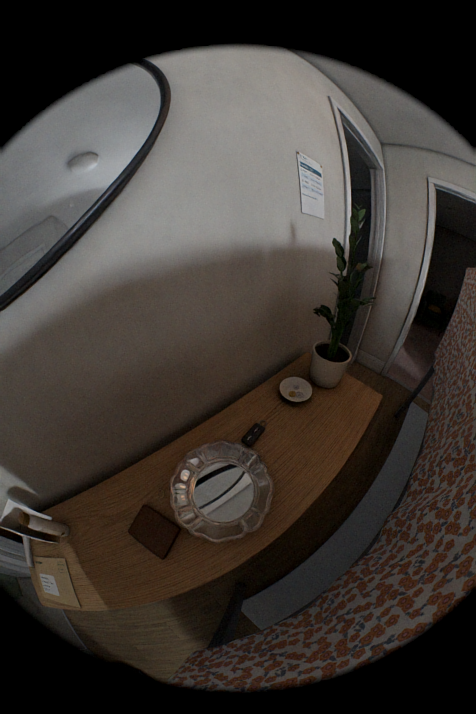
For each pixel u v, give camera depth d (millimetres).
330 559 404
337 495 807
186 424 489
